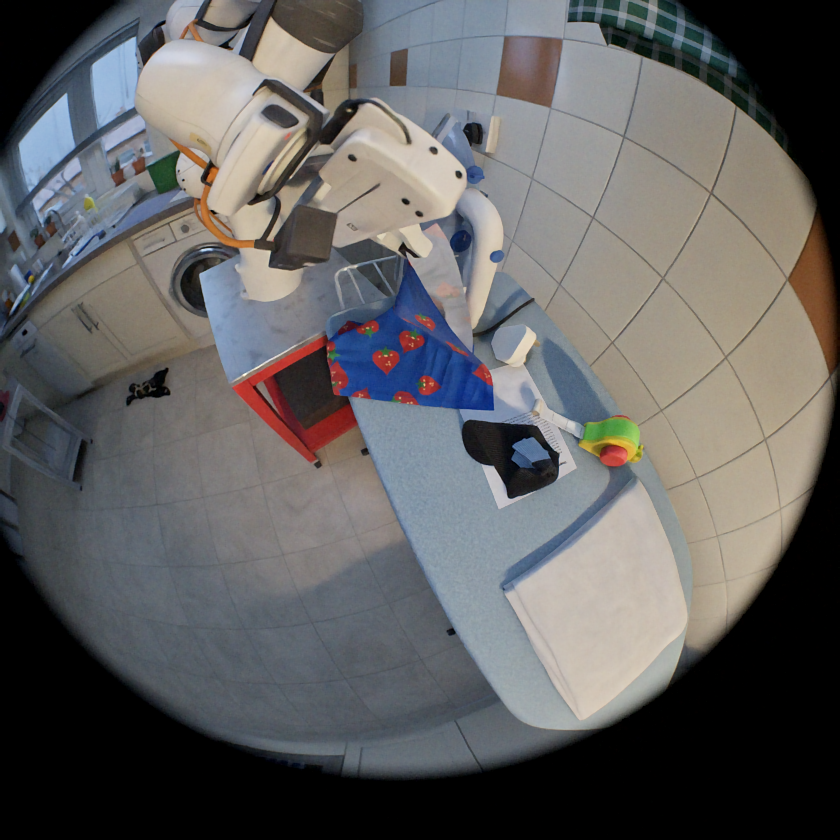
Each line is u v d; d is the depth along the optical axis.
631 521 0.211
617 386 0.376
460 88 0.453
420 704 0.340
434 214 0.150
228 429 1.120
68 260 0.586
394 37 0.529
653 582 0.140
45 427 0.755
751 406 0.121
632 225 0.272
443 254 0.267
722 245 0.142
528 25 0.204
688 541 0.182
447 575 0.207
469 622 0.169
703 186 0.138
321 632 0.595
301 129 0.134
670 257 0.229
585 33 0.138
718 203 0.126
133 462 0.899
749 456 0.108
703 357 0.206
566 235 0.400
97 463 0.811
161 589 0.522
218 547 0.763
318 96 0.951
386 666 0.502
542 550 0.217
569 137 0.301
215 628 0.487
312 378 0.973
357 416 0.325
